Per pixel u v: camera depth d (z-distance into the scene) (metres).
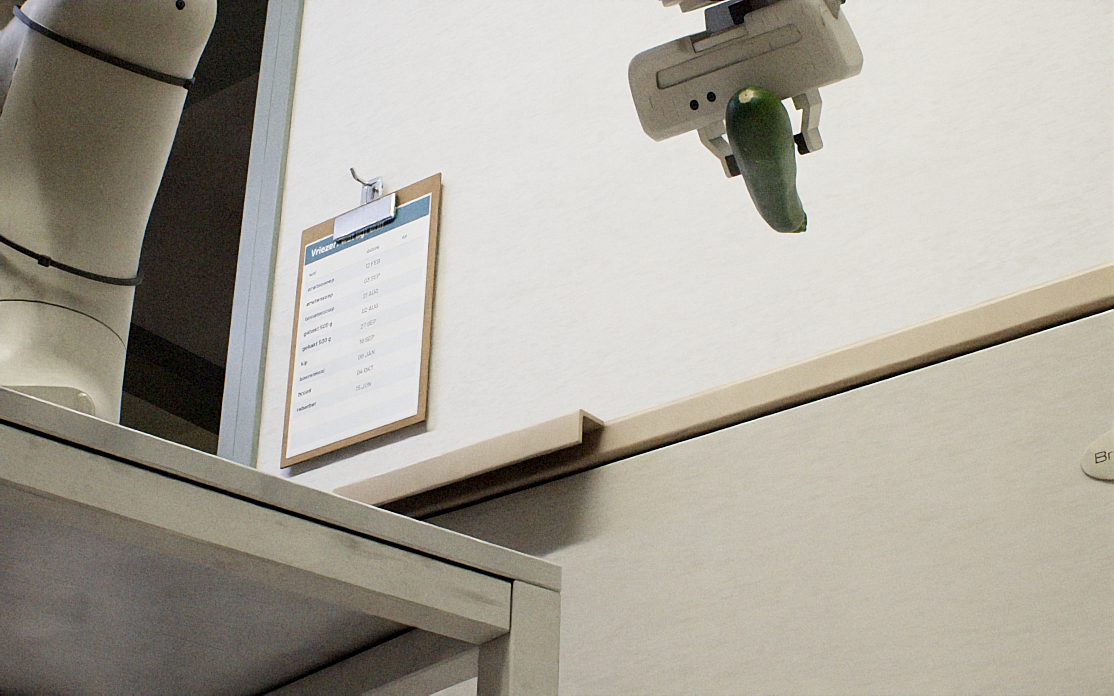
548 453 1.463
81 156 1.288
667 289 2.314
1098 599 1.159
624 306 2.346
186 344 4.344
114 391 1.274
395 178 2.678
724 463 1.366
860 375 1.319
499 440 1.459
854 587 1.267
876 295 2.129
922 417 1.280
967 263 2.071
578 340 2.372
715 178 2.328
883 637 1.241
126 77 1.288
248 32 3.248
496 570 1.172
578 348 2.367
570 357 2.370
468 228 2.555
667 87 1.806
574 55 2.547
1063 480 1.201
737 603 1.319
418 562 1.144
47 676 1.364
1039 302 1.252
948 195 2.116
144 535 1.062
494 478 1.487
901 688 1.220
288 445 2.602
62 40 1.280
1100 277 1.230
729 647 1.310
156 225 4.364
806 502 1.313
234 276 4.503
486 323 2.476
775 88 1.745
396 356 2.534
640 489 1.403
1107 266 1.230
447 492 1.512
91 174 1.290
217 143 4.318
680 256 2.319
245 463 2.644
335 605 1.225
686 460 1.387
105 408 1.255
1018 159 2.075
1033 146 2.069
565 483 1.447
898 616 1.240
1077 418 1.210
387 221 2.633
